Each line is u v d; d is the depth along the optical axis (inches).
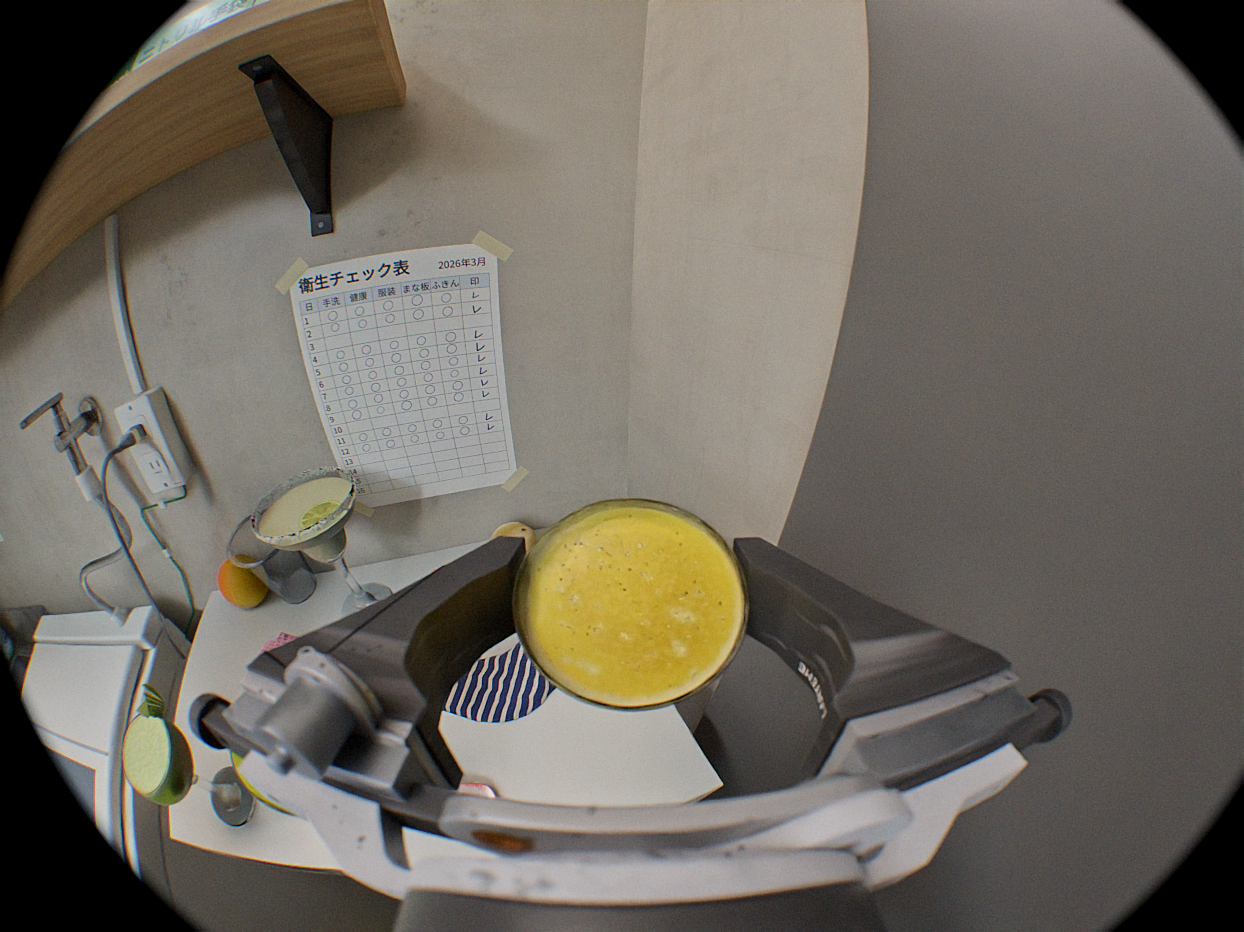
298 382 11.37
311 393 11.87
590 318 15.72
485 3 5.76
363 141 7.78
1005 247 2.66
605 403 18.35
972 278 3.18
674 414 14.73
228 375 9.49
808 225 6.91
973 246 3.01
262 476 12.14
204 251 6.52
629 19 8.07
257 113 3.84
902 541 4.94
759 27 5.05
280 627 12.18
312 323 10.57
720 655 3.98
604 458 20.08
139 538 8.70
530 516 20.05
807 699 7.48
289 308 9.81
